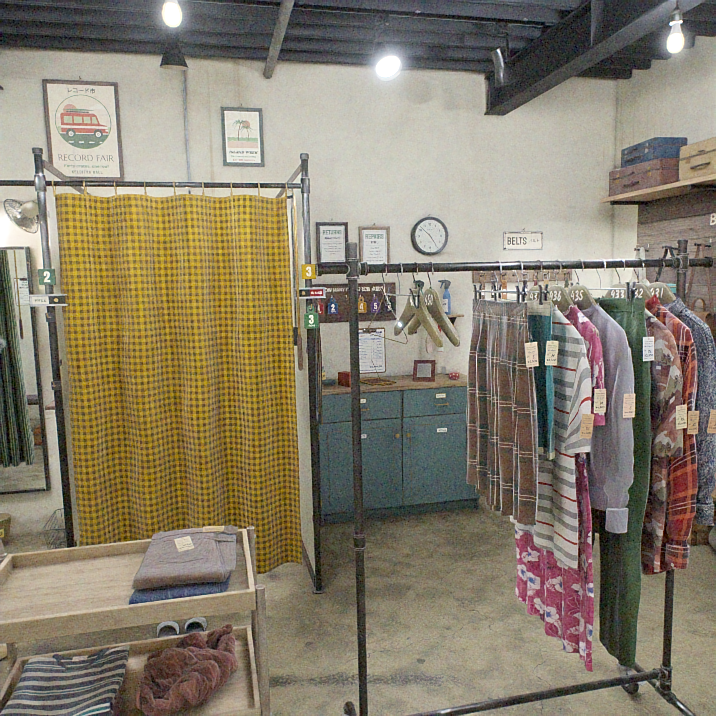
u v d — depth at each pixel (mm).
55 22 3457
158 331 2942
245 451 3077
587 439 1698
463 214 4504
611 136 4693
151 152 3994
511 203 4576
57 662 1732
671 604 2139
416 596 3175
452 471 4252
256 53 3903
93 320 2856
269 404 3082
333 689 2467
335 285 4335
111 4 3159
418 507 4283
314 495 3176
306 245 3023
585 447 1700
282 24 3240
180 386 3012
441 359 4592
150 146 3989
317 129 4208
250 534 1878
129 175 3981
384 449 4125
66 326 2811
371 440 4098
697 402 1819
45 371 4001
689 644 2711
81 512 2907
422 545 3781
